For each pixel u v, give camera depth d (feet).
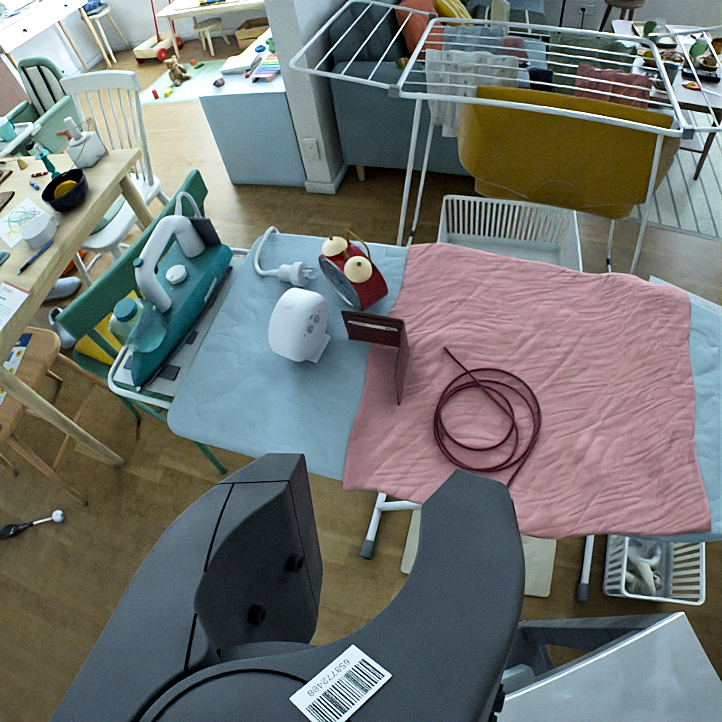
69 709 0.206
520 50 3.662
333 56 5.663
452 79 3.758
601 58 3.654
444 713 0.207
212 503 0.383
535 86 3.312
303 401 1.998
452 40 3.977
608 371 1.905
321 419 1.946
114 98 10.642
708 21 8.378
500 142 3.432
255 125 6.388
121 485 4.938
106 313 2.668
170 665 0.234
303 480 0.485
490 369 1.968
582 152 3.275
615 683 1.205
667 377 1.851
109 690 0.217
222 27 11.749
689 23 8.516
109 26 12.224
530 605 3.890
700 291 5.454
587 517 1.603
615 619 1.744
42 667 3.905
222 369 2.129
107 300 2.628
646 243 5.969
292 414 1.972
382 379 2.004
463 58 3.514
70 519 4.760
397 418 1.909
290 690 0.223
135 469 5.028
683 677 1.182
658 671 1.202
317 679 0.229
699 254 5.783
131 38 12.499
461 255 2.320
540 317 2.084
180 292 2.276
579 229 6.207
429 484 1.746
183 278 2.306
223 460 4.991
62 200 3.596
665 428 1.732
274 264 2.437
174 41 10.866
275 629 0.425
